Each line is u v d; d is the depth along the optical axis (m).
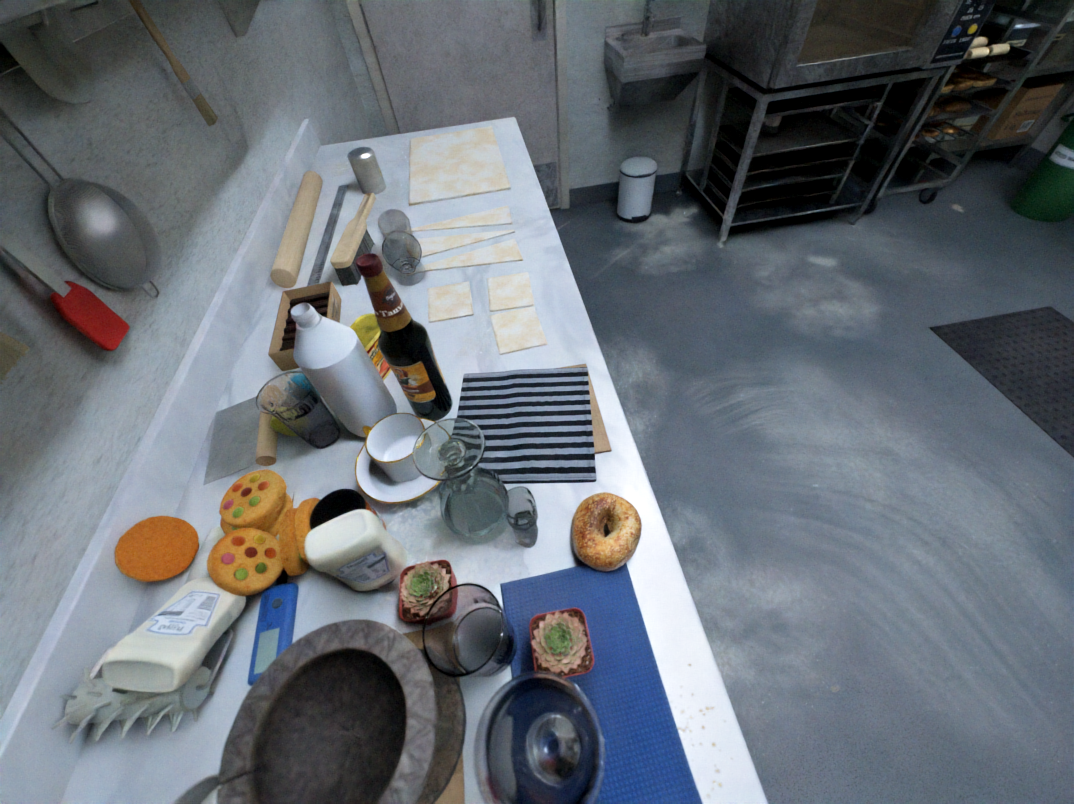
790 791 1.025
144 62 0.726
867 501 1.447
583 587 0.495
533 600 0.491
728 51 2.005
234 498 0.540
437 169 1.223
